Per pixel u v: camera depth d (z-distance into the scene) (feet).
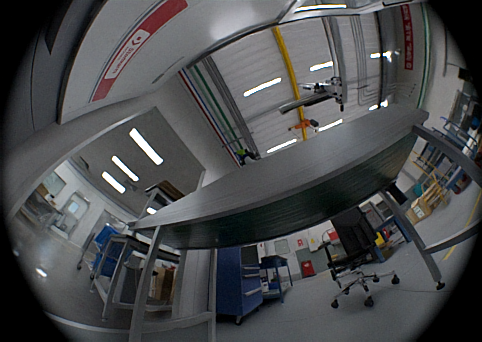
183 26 1.296
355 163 1.011
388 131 0.886
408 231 0.825
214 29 1.917
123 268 2.135
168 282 4.052
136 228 1.987
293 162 1.569
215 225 1.730
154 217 1.966
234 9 1.367
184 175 10.983
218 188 1.914
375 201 11.268
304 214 1.740
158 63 2.042
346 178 1.228
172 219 1.669
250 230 1.957
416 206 3.359
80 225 6.496
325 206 1.667
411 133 0.770
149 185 11.733
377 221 4.371
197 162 6.550
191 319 1.030
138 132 7.605
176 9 0.807
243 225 1.775
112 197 13.052
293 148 1.779
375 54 5.643
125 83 1.718
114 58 0.878
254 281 3.621
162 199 4.367
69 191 6.313
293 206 1.498
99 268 1.583
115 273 1.279
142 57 1.411
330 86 4.776
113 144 7.822
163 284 3.749
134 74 1.711
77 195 11.423
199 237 2.172
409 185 8.313
